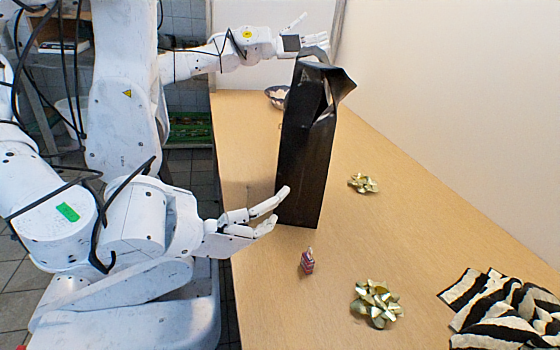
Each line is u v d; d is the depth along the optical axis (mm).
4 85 414
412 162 1066
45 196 327
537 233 693
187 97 2704
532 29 681
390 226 741
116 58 585
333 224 727
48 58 1724
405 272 615
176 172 2288
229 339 1225
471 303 509
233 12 1457
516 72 720
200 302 951
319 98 529
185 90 2667
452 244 704
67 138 2190
